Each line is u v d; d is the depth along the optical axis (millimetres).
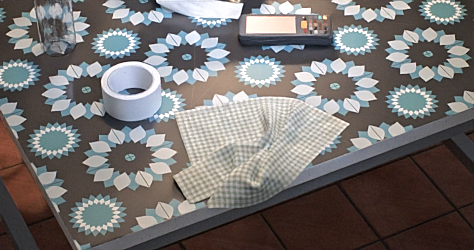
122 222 1936
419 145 2141
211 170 2008
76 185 1998
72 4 2360
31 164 2035
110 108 2110
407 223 2897
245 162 2001
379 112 2121
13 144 3113
